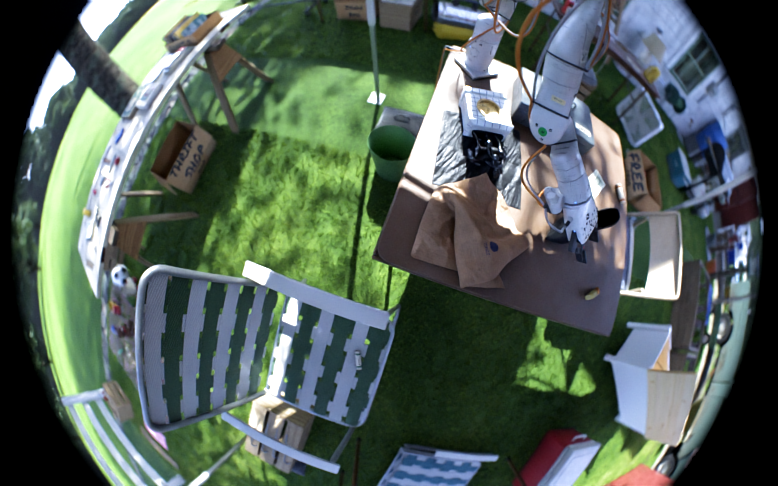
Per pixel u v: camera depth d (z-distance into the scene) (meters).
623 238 0.538
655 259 0.604
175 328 0.381
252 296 0.660
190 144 1.169
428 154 0.596
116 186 0.604
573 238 0.404
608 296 0.507
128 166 0.637
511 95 0.636
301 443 0.903
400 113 1.335
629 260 0.767
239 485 0.904
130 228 0.748
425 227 0.550
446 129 0.609
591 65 0.187
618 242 0.536
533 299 0.521
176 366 0.371
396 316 1.184
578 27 0.154
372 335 0.802
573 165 0.333
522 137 0.604
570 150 0.329
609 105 1.466
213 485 0.856
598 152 0.597
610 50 0.754
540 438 0.986
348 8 1.528
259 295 0.690
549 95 0.273
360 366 0.764
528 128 0.611
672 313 1.016
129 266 1.261
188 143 1.152
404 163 1.091
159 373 0.312
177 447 0.930
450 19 1.321
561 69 0.222
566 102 0.259
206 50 0.815
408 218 0.566
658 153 1.384
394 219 0.566
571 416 1.002
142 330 0.278
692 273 0.832
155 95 0.688
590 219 0.384
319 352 0.791
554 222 0.555
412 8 1.373
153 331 0.315
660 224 0.600
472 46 0.558
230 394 0.566
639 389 0.660
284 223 1.301
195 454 0.949
